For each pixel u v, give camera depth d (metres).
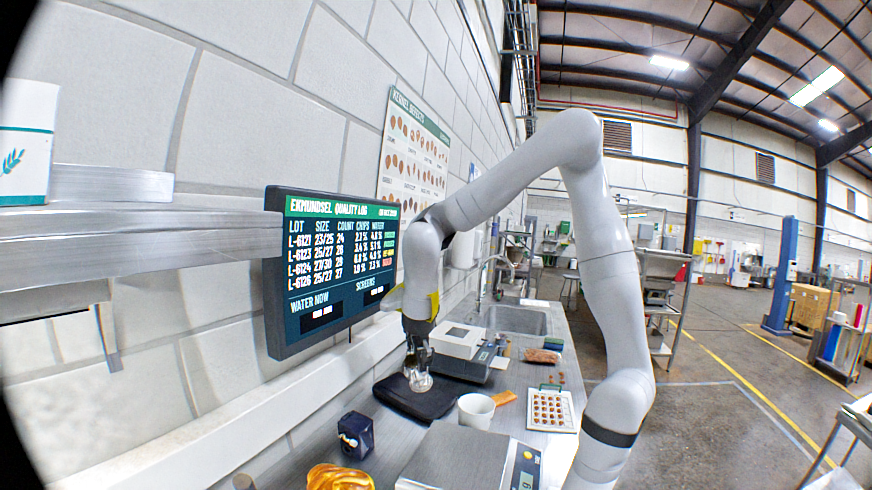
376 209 0.672
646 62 7.797
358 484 0.408
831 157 5.768
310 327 0.475
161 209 0.104
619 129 10.043
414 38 0.881
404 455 0.562
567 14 6.708
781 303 3.219
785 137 7.674
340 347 0.662
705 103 7.678
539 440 0.646
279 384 0.451
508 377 0.994
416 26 0.874
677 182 9.564
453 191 1.560
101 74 0.112
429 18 0.959
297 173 0.515
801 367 1.900
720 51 5.669
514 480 0.460
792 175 7.707
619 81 9.455
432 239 0.494
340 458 0.509
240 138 0.370
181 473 0.190
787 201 7.908
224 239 0.150
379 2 0.639
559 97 10.589
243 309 0.408
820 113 4.937
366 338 0.741
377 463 0.520
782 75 4.861
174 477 0.175
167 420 0.227
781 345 2.730
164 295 0.260
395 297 0.604
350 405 0.722
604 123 10.134
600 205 0.431
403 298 0.579
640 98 9.737
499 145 2.982
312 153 0.547
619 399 0.332
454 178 1.552
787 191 7.877
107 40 0.099
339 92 0.589
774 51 4.223
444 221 0.545
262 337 0.450
